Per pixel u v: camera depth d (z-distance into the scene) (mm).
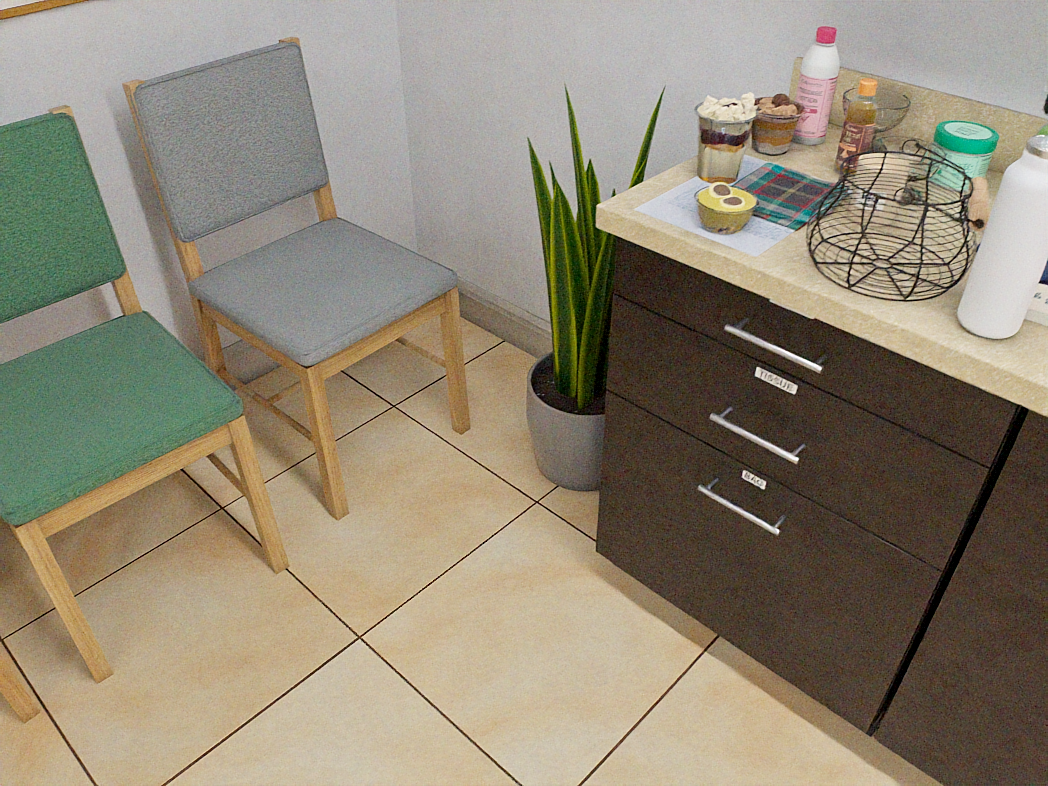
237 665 1679
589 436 1915
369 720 1585
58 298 1696
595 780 1490
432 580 1852
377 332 1856
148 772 1498
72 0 1655
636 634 1737
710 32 1647
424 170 2491
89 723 1573
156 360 1668
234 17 1937
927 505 1149
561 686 1642
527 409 2012
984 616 1163
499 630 1746
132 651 1702
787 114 1376
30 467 1432
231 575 1861
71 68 1725
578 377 1876
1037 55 1271
